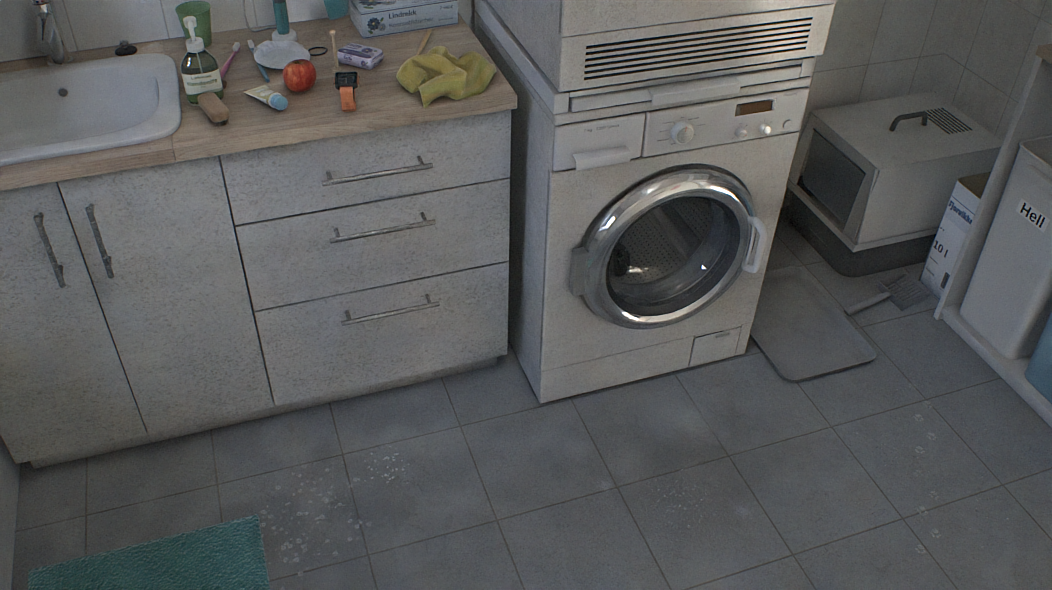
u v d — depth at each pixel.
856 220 2.641
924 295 2.675
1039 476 2.205
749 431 2.307
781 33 1.840
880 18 2.706
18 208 1.688
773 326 2.609
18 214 1.695
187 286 1.921
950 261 2.622
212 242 1.875
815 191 2.823
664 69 1.802
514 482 2.172
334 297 2.070
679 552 2.030
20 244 1.734
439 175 1.959
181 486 2.140
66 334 1.894
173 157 1.707
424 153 1.912
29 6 1.915
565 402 2.373
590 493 2.151
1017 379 2.396
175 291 1.919
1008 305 2.397
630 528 2.077
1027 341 2.404
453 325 2.247
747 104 1.944
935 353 2.538
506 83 1.911
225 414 2.181
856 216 2.639
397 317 2.170
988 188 2.356
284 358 2.133
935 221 2.724
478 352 2.334
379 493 2.139
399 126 1.828
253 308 2.015
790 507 2.128
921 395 2.412
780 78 1.934
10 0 1.894
